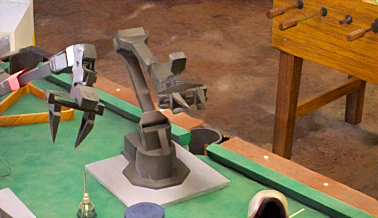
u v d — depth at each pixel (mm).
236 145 3053
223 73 5979
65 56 2271
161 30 6730
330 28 4359
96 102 2170
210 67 6073
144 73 5962
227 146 3046
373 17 4159
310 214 2737
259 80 5879
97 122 3308
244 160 2959
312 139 5105
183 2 7352
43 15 7025
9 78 2348
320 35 4414
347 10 4259
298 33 4513
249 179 2933
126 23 6865
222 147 3041
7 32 3884
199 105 2618
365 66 4259
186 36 6618
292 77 4637
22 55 3815
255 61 6184
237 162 2948
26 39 4167
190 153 3059
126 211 2480
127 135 3041
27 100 3479
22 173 2946
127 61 2983
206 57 6239
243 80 5875
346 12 4266
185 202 2795
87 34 6635
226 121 5307
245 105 5518
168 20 6939
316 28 4422
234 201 2804
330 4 4324
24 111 3387
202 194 2837
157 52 6314
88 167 2958
